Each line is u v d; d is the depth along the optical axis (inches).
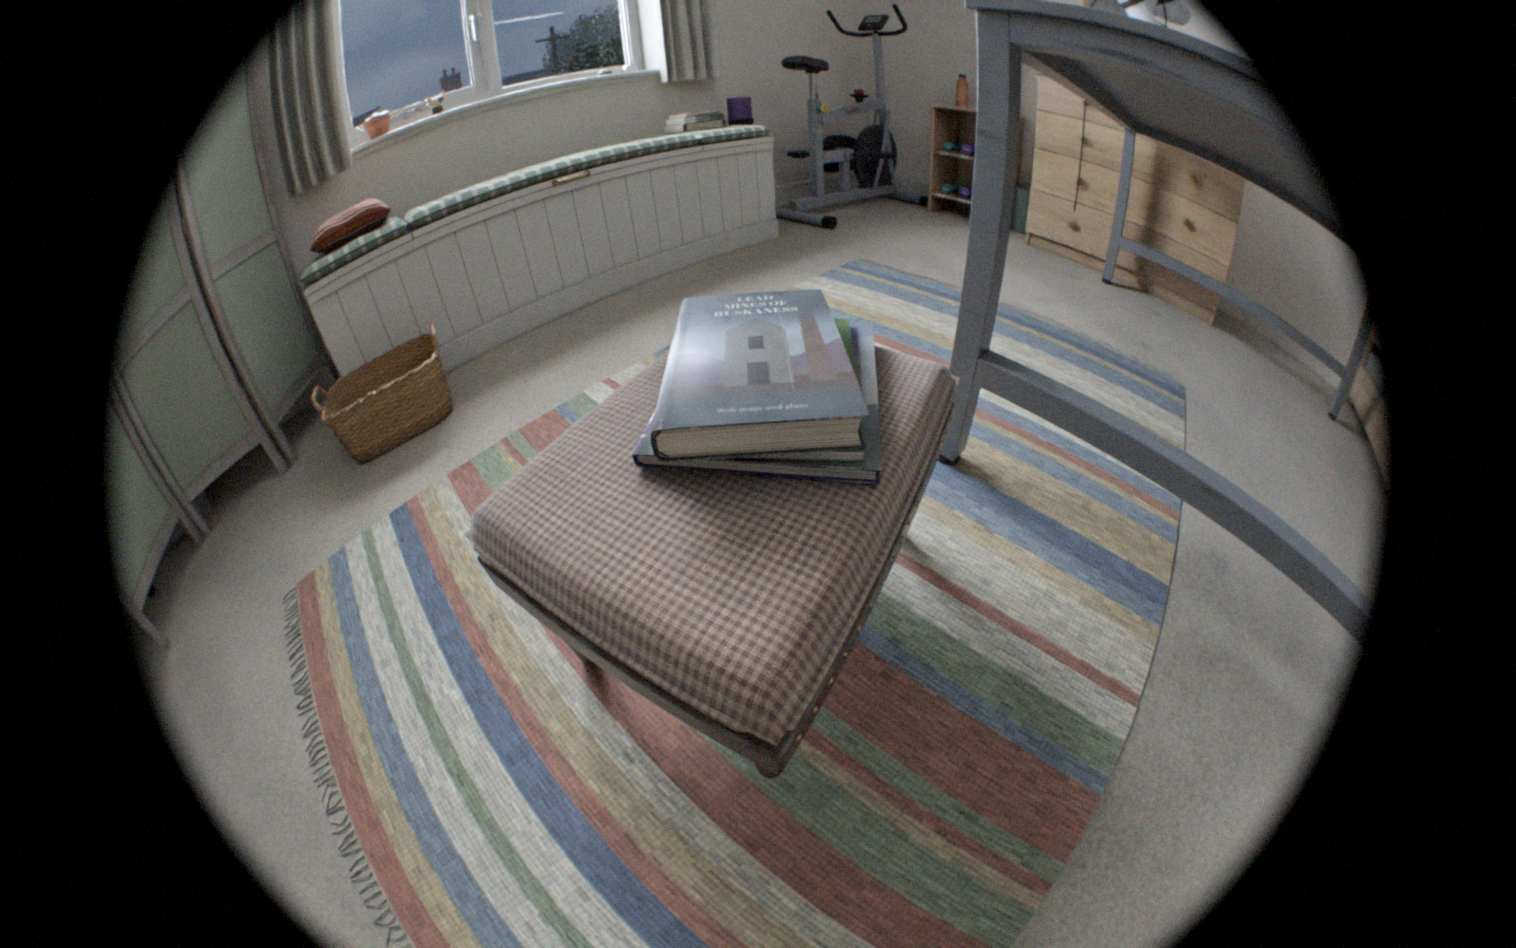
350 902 10.05
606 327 52.24
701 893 13.85
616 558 13.05
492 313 50.04
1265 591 18.67
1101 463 30.00
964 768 16.86
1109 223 56.90
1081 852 12.32
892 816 15.80
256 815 11.42
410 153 44.74
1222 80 6.78
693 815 16.59
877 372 19.33
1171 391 36.57
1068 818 13.73
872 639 22.50
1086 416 21.25
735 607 11.65
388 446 37.80
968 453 32.04
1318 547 19.00
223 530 31.02
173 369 21.92
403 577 26.75
